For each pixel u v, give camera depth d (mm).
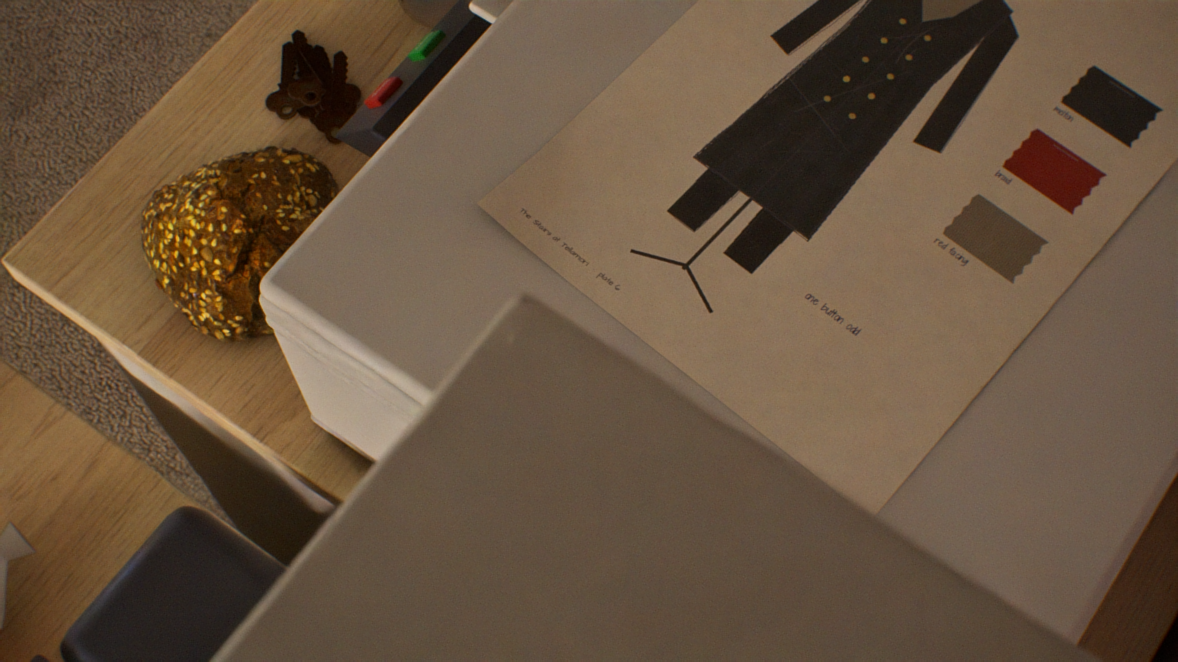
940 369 615
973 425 605
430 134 663
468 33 708
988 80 674
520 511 194
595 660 186
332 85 866
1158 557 764
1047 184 652
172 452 1568
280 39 898
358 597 190
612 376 202
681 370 615
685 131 663
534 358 203
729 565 191
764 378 613
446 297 629
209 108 878
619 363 203
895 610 189
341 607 189
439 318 625
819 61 679
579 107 669
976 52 681
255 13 906
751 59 679
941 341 620
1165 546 766
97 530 894
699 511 194
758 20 688
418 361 617
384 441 719
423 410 201
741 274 633
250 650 187
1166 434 603
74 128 1735
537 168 654
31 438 918
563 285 632
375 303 628
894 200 648
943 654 187
